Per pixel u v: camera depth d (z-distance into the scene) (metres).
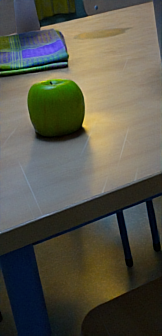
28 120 0.672
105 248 1.624
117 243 1.639
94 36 1.057
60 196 0.482
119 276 1.493
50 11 4.045
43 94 0.583
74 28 1.157
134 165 0.519
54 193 0.488
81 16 4.292
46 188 0.499
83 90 0.754
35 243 0.524
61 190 0.492
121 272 1.508
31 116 0.605
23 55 0.939
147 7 1.268
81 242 1.670
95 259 1.580
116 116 0.645
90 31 1.107
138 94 0.707
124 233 1.478
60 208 0.462
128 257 1.503
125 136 0.586
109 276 1.499
